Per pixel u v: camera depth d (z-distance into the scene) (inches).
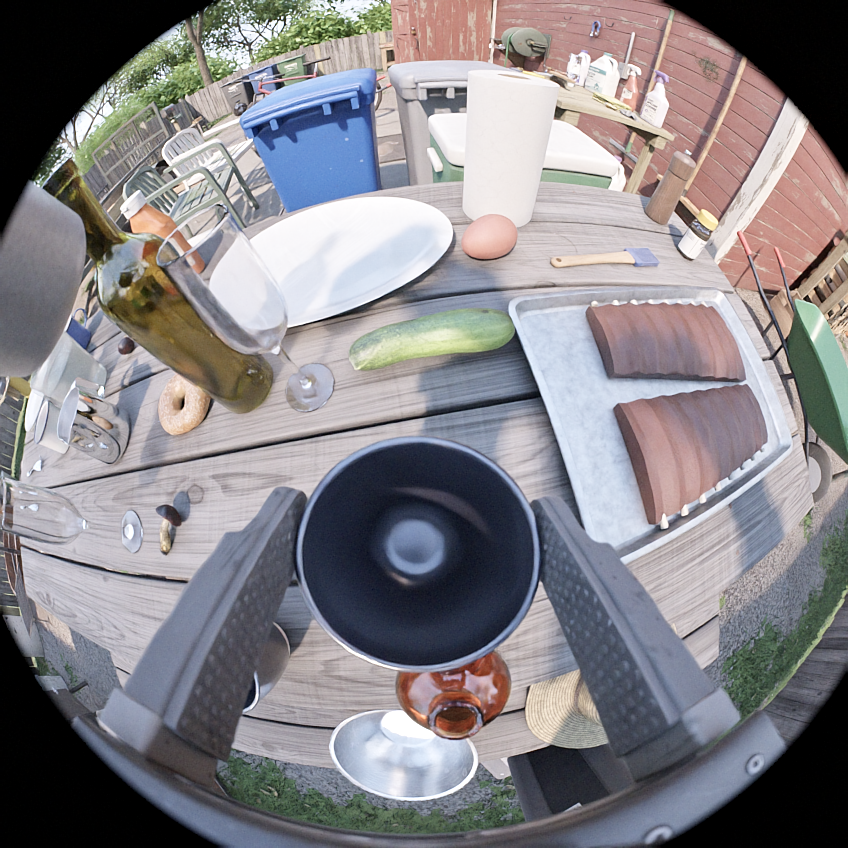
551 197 17.36
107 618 8.26
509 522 4.67
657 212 16.35
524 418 12.03
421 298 14.27
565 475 11.28
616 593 2.49
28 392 32.30
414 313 13.73
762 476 9.96
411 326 11.62
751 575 33.06
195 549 10.23
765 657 25.60
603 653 2.15
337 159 32.98
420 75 22.09
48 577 7.99
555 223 16.20
